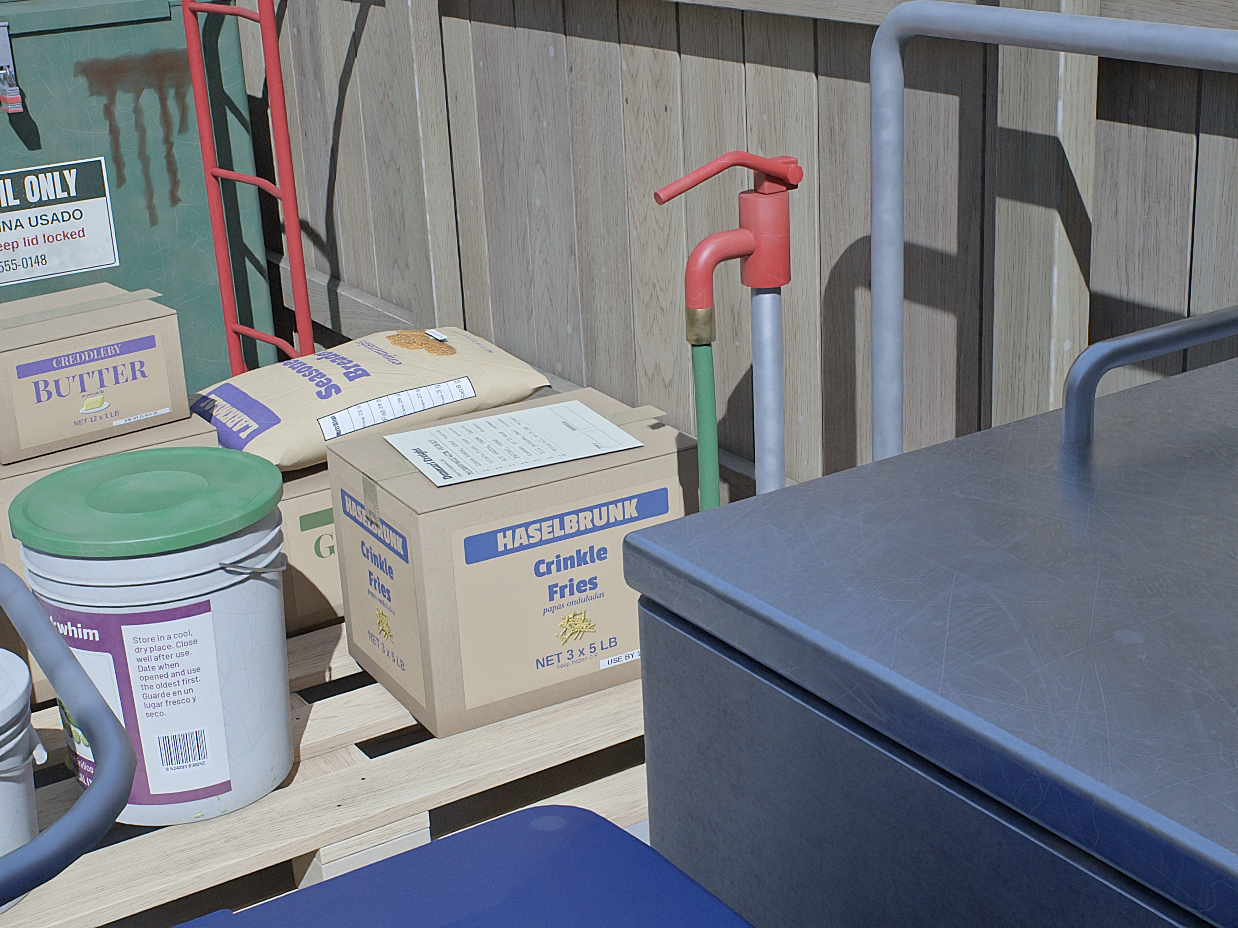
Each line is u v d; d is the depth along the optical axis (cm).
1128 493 87.8
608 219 275.9
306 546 264.7
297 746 234.7
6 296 336.9
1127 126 187.9
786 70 232.2
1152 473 90.1
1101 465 91.4
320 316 367.9
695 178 198.1
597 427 248.2
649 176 263.9
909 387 225.9
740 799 82.1
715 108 246.9
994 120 203.4
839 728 74.4
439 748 232.3
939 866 70.8
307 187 368.9
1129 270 192.0
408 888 68.4
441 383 274.8
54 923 200.1
